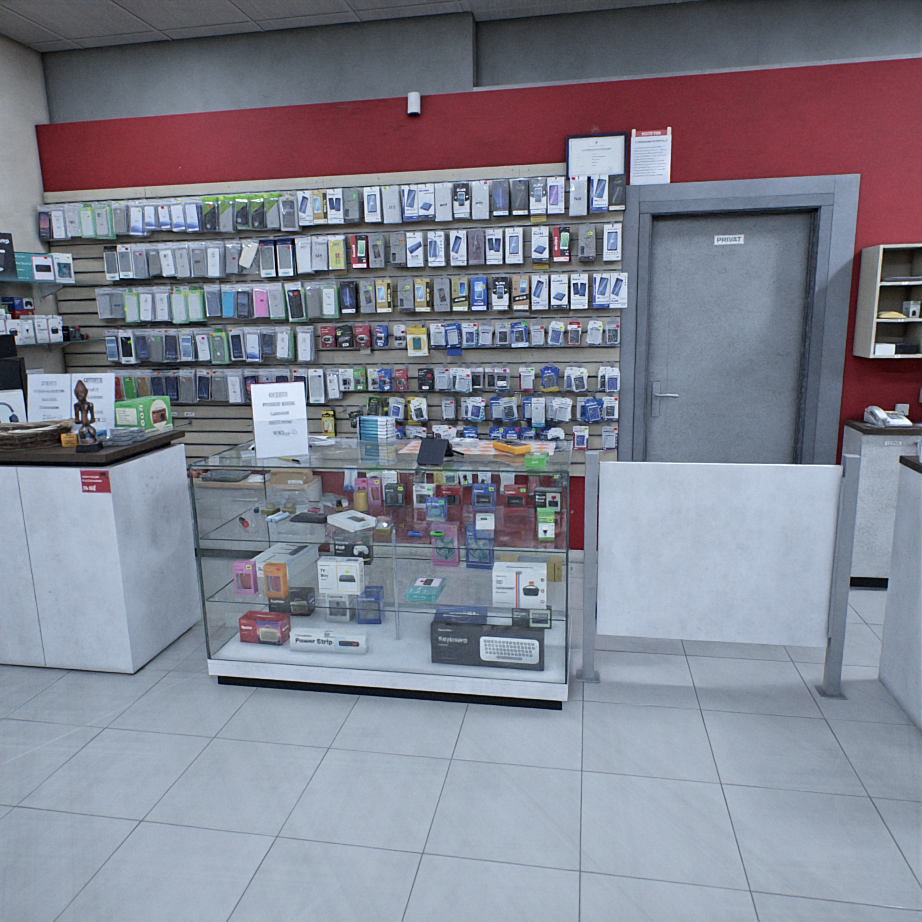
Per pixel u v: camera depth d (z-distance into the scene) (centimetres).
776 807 225.9
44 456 300.6
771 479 277.3
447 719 278.3
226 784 242.7
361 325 427.7
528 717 278.4
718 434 425.4
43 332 420.8
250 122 427.0
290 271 428.5
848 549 276.0
